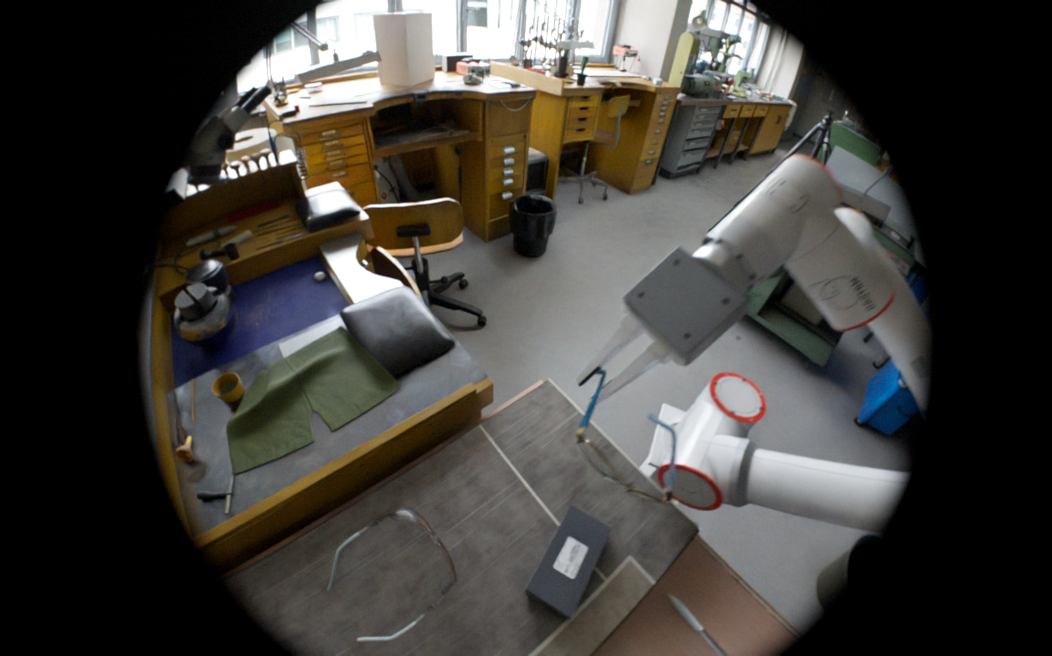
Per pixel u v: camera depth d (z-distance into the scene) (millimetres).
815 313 1929
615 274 2404
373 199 1786
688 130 3340
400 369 655
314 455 538
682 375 1832
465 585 467
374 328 690
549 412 676
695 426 614
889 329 387
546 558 479
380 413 604
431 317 739
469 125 1992
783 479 475
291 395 602
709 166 4317
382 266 1033
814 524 1319
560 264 2424
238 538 446
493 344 1857
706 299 345
